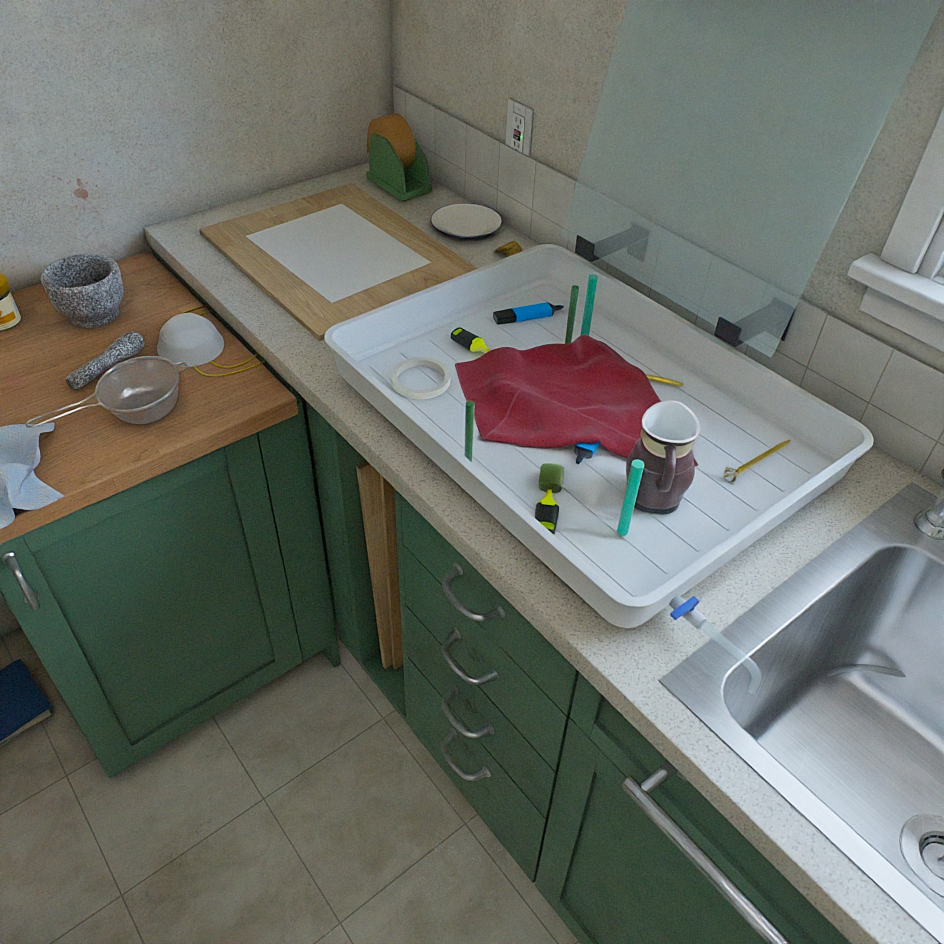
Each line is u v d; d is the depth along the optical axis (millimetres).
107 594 1421
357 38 1760
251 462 1448
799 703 1256
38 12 1384
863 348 1214
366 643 1849
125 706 1613
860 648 1261
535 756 1298
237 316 1475
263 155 1772
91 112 1517
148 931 1588
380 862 1687
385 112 1902
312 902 1630
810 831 843
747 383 1276
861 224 1148
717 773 884
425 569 1334
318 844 1709
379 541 1620
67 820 1733
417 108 1825
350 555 1626
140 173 1631
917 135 1045
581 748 1154
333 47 1737
